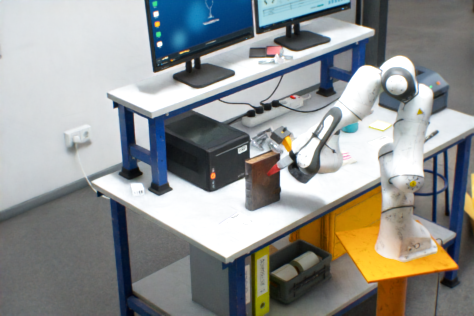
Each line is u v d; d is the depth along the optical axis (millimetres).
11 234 4963
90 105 5278
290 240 4242
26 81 4924
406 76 2958
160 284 3976
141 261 4697
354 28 4183
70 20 4996
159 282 3990
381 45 5833
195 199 3519
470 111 6313
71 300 4402
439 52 7374
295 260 3934
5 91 4853
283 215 3396
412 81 2976
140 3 5296
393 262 3251
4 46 4762
